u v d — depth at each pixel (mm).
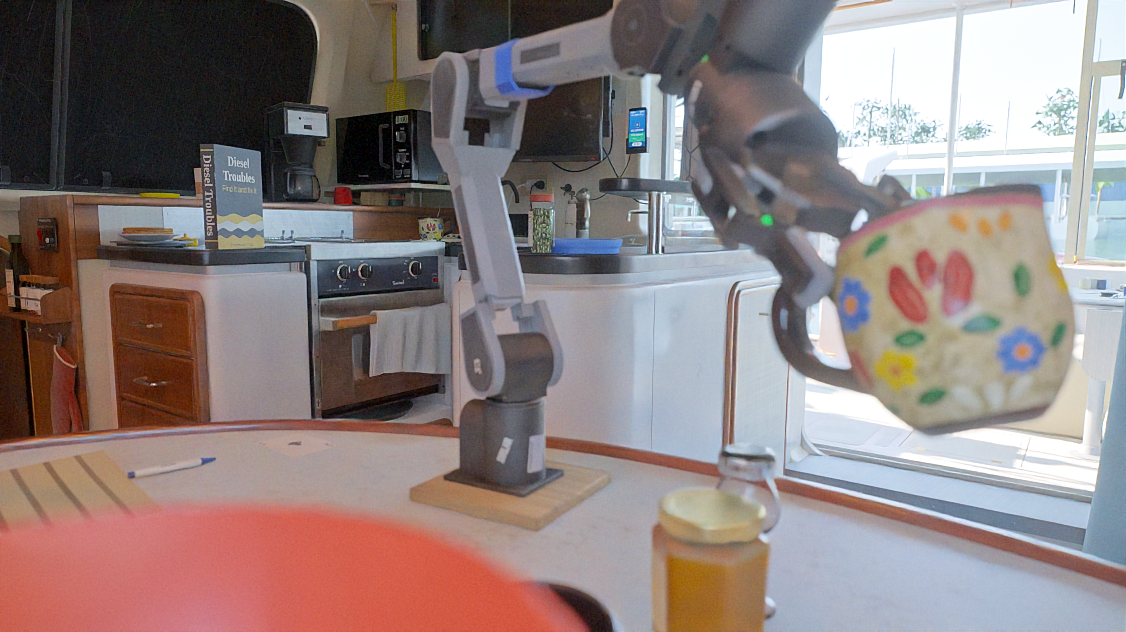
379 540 129
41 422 2170
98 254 1978
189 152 2468
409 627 116
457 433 946
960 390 294
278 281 1831
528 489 714
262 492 751
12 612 120
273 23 2532
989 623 510
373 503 723
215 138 2518
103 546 130
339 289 2003
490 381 700
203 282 1701
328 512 135
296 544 133
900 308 303
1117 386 1794
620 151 2709
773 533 658
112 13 2148
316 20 2646
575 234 2759
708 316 1833
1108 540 1814
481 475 748
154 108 2331
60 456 863
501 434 719
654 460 845
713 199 387
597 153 2556
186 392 1755
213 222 1780
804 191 385
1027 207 300
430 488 729
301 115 2490
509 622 105
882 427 3672
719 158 396
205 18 2352
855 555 615
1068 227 3865
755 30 447
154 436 943
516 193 2687
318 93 2739
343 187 2675
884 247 311
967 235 295
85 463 826
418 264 2187
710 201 390
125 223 2038
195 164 2498
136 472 780
